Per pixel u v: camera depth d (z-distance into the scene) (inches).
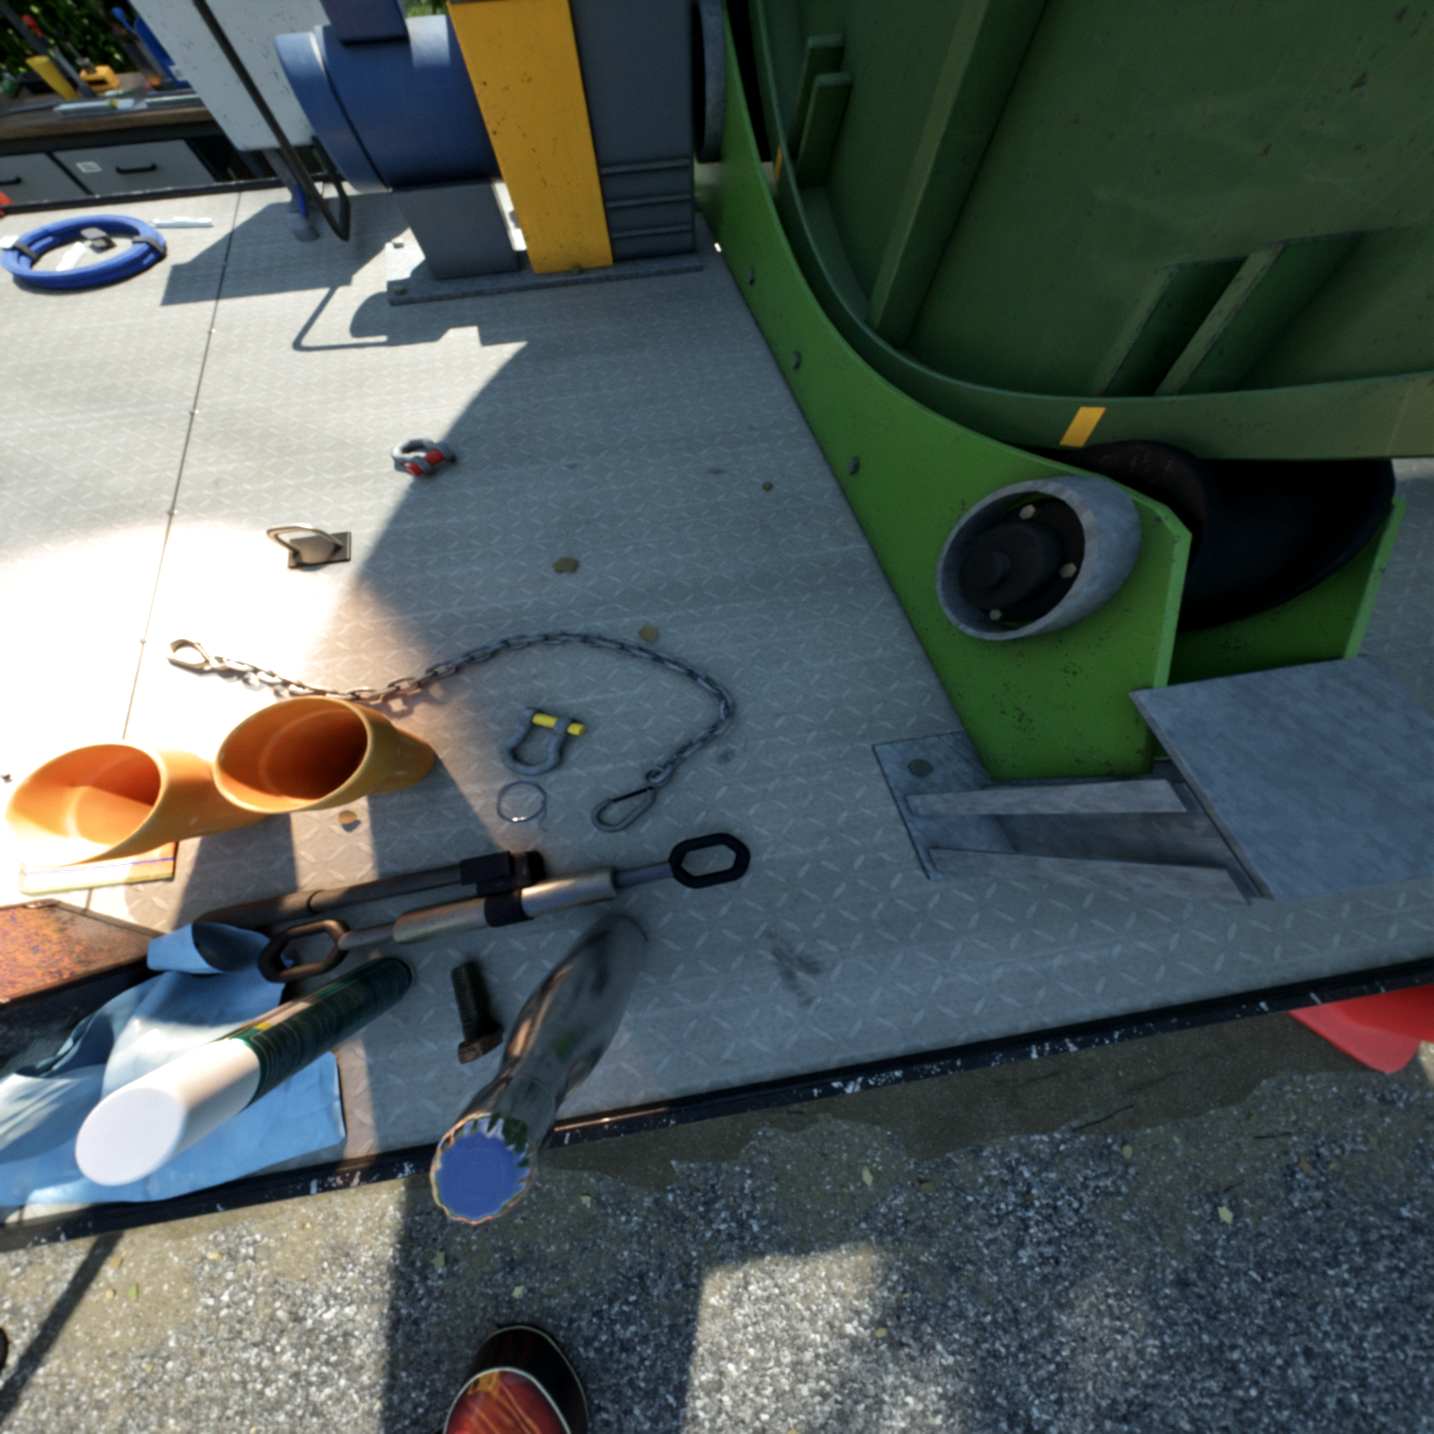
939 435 15.39
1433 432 6.87
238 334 29.58
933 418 15.46
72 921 15.94
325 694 19.97
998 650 15.35
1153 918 16.16
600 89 23.41
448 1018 15.43
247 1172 13.81
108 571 22.67
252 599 21.89
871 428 19.21
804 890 16.70
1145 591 10.31
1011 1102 43.83
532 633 20.92
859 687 19.64
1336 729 10.24
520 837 17.58
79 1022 13.64
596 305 30.05
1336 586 10.71
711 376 27.25
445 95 23.02
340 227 30.62
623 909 16.58
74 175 62.60
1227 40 9.26
